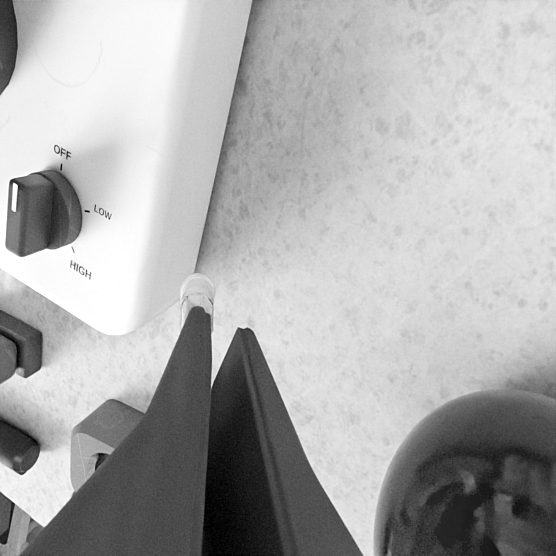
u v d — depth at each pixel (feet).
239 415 0.215
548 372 0.628
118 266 0.633
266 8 0.643
